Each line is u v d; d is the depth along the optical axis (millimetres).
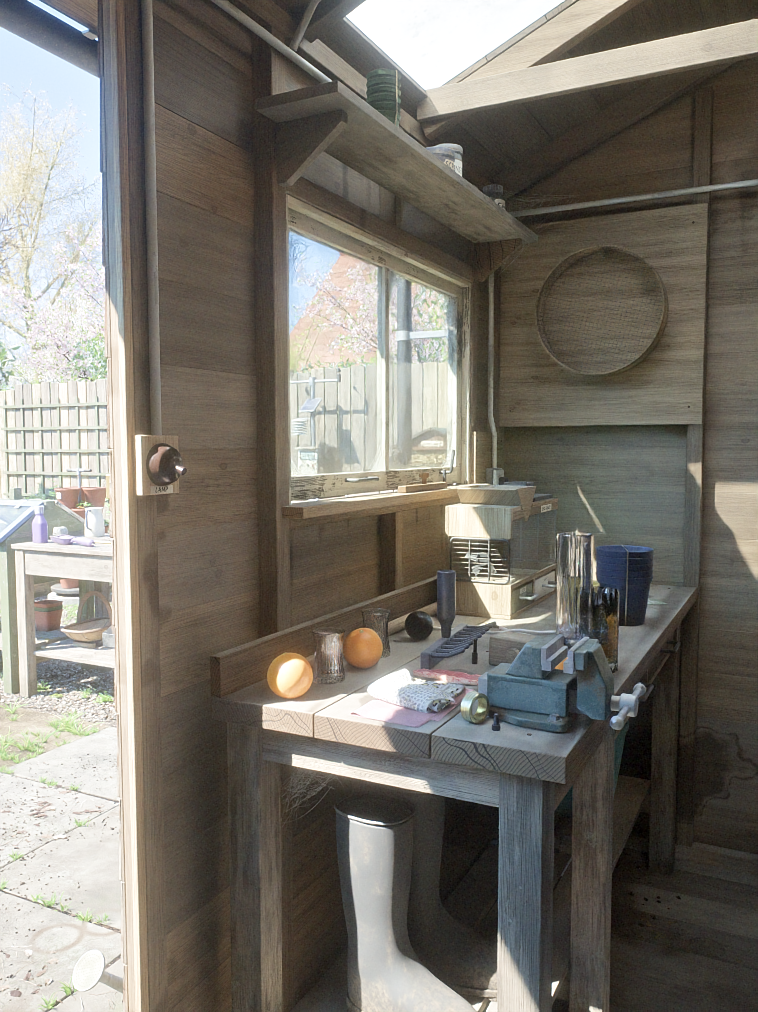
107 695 4283
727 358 2458
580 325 2589
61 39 1454
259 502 1615
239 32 1521
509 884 1213
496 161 2550
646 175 2526
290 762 1389
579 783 1606
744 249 2418
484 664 1608
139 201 1247
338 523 1903
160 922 1341
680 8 2112
